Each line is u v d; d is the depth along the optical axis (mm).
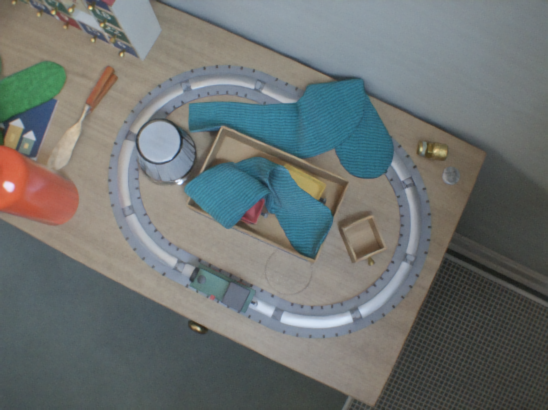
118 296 1591
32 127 854
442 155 825
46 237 832
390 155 835
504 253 1477
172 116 856
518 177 925
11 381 1557
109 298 1591
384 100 895
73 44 873
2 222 1620
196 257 823
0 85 857
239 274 825
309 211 798
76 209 834
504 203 1089
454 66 685
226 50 870
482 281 1594
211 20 907
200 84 854
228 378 1561
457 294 1590
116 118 856
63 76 858
